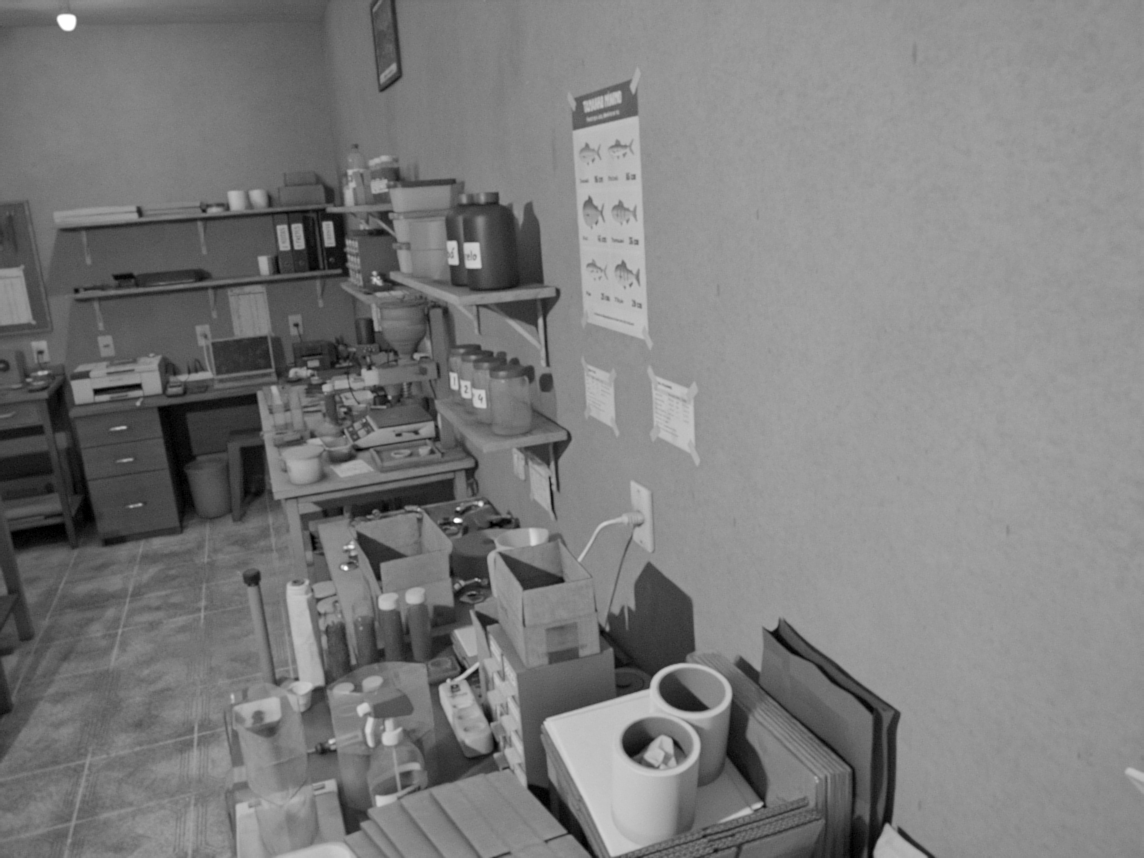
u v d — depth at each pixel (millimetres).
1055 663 791
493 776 1240
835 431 1053
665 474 1524
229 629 3674
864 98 917
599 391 1755
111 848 2409
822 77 975
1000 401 809
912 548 954
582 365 1825
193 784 2675
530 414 2099
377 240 3492
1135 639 710
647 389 1541
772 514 1215
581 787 1157
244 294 5206
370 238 3480
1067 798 798
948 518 895
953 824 953
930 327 879
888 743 1043
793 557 1181
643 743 1121
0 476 4942
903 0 843
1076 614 762
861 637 1064
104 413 4529
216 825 2485
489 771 1461
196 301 5120
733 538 1330
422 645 1814
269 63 4982
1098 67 665
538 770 1348
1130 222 661
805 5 982
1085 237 700
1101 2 653
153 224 4950
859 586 1053
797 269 1076
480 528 2399
